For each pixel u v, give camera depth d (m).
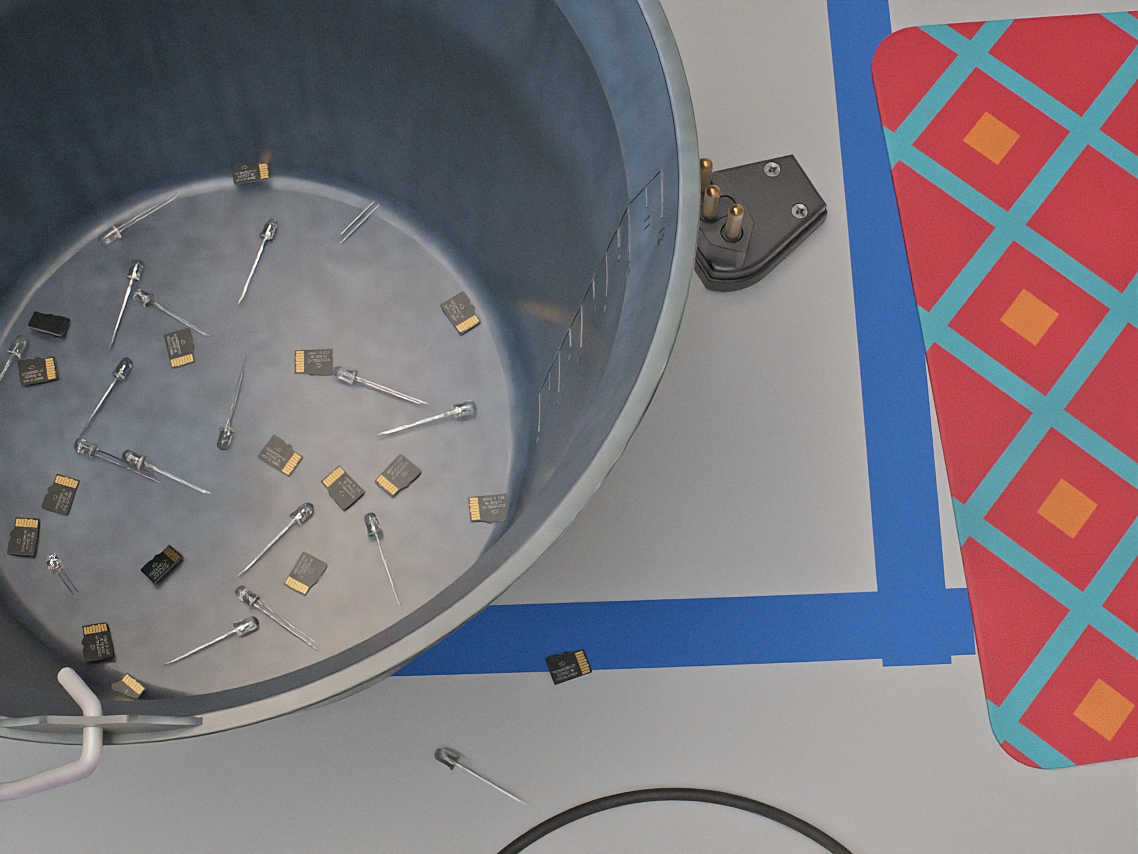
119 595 0.771
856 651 0.774
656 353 0.557
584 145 0.652
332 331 0.804
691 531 0.788
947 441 0.797
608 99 0.618
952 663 0.774
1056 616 0.776
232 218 0.818
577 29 0.624
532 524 0.552
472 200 0.771
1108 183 0.832
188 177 0.820
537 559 0.539
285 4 0.725
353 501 0.781
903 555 0.786
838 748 0.763
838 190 0.832
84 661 0.762
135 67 0.752
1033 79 0.846
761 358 0.810
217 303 0.807
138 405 0.794
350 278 0.811
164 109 0.779
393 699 0.767
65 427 0.791
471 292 0.810
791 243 0.813
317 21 0.730
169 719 0.517
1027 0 0.862
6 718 0.524
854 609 0.779
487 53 0.689
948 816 0.756
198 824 0.751
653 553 0.785
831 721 0.766
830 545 0.787
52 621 0.767
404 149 0.780
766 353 0.810
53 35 0.719
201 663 0.763
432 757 0.760
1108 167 0.834
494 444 0.791
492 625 0.775
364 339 0.803
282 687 0.536
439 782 0.757
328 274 0.812
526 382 0.793
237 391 0.795
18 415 0.792
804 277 0.820
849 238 0.826
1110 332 0.812
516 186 0.730
